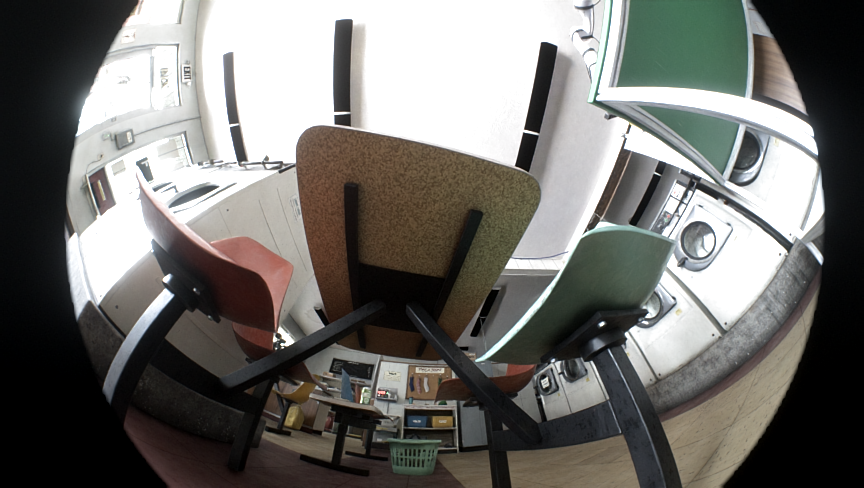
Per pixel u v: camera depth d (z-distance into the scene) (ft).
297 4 4.083
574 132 7.619
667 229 3.435
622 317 0.796
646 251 0.706
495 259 1.776
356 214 1.416
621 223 10.559
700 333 2.025
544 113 7.236
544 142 7.951
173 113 3.873
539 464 2.315
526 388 10.535
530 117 7.049
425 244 1.657
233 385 0.837
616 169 8.080
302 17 4.492
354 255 1.618
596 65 1.139
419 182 1.352
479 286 1.986
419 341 2.702
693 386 1.555
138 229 0.857
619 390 0.638
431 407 8.454
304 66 5.730
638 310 0.841
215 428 0.874
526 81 6.535
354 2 4.531
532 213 1.511
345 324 1.693
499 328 17.426
